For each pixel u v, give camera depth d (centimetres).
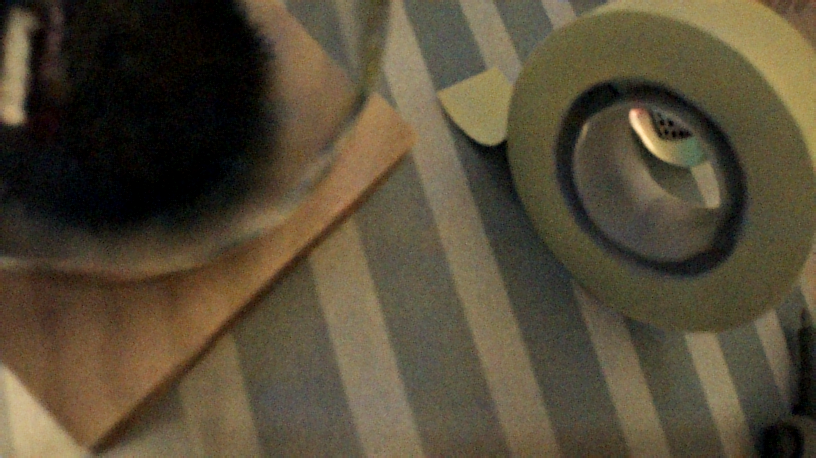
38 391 6.5
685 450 11.2
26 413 7.7
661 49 8.2
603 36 8.8
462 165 11.9
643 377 11.5
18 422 7.6
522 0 14.6
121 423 7.0
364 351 9.8
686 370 12.0
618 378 11.3
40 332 6.8
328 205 8.8
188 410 8.5
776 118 7.4
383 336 10.0
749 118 7.7
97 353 6.9
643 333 11.9
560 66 9.7
